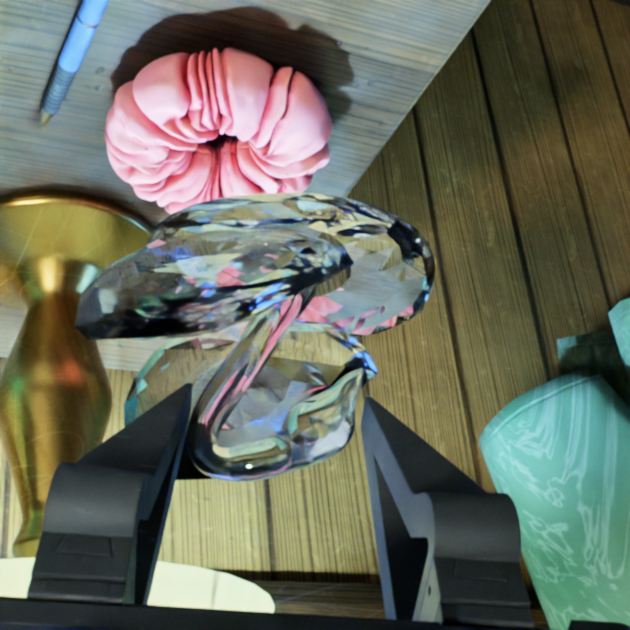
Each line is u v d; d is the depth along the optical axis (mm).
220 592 478
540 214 1102
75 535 223
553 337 1024
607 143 1207
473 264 1028
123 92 503
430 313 975
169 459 267
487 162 1108
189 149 513
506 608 220
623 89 1271
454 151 1096
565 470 794
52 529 223
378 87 540
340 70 527
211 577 475
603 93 1251
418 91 546
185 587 463
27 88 518
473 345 977
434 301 984
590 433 800
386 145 1059
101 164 575
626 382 922
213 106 490
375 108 554
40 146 557
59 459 557
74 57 489
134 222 610
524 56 1224
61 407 564
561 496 789
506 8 1255
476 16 503
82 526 223
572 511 782
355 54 518
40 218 591
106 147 562
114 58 505
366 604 784
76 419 566
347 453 865
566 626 766
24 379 568
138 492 225
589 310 1062
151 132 499
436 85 1135
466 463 909
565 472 793
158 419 271
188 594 463
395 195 1031
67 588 211
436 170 1071
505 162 1120
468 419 931
